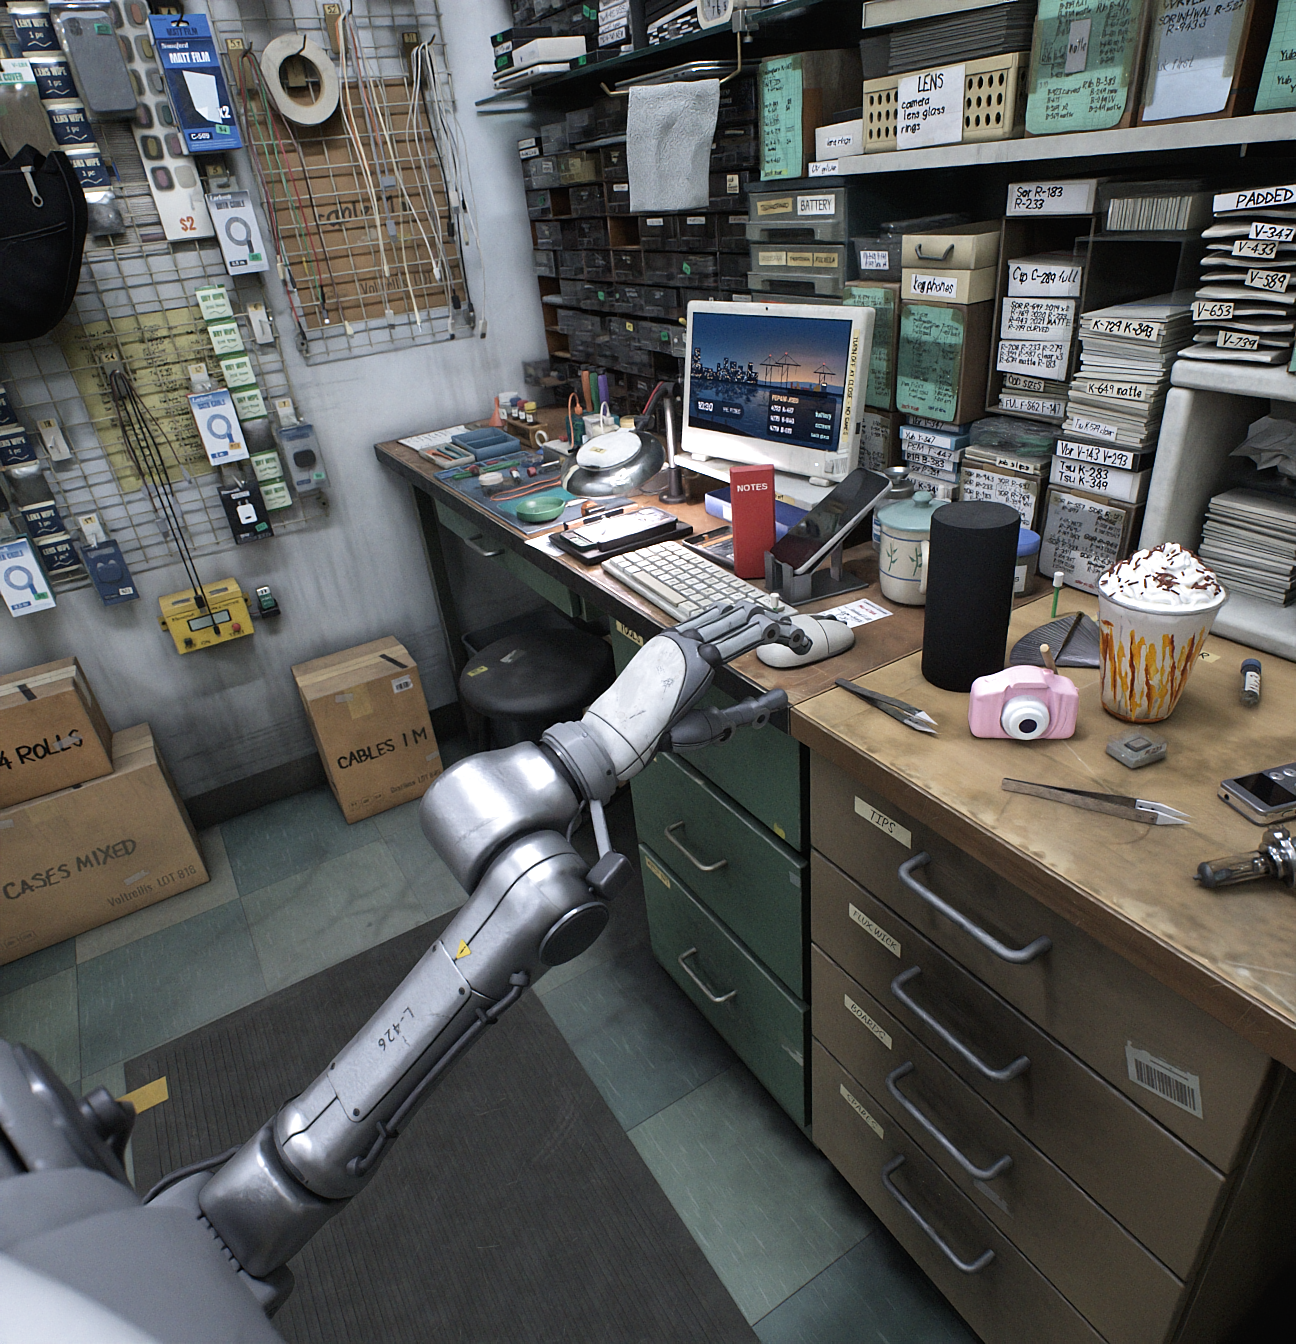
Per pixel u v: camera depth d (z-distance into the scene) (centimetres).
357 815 202.1
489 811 55.8
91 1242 19.8
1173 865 61.6
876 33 118.7
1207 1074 58.3
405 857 190.3
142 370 165.9
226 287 167.9
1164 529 88.7
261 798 210.7
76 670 169.5
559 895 52.8
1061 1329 82.3
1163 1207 65.8
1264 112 70.8
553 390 207.7
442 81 173.3
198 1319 19.8
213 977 165.6
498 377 201.5
